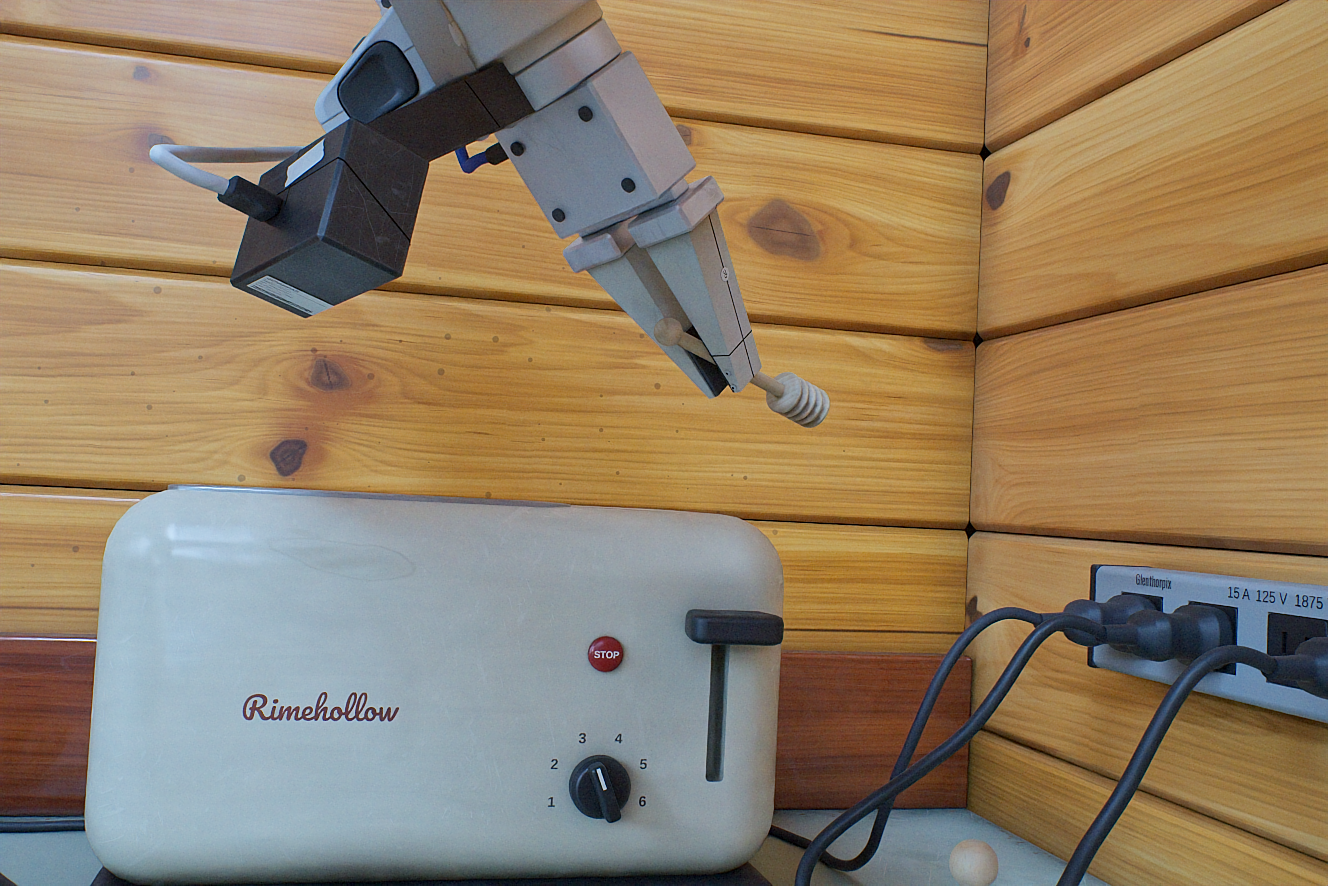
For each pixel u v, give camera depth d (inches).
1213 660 17.37
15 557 28.56
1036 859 28.54
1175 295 26.35
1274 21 23.68
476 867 20.58
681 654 21.22
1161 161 26.80
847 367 33.45
